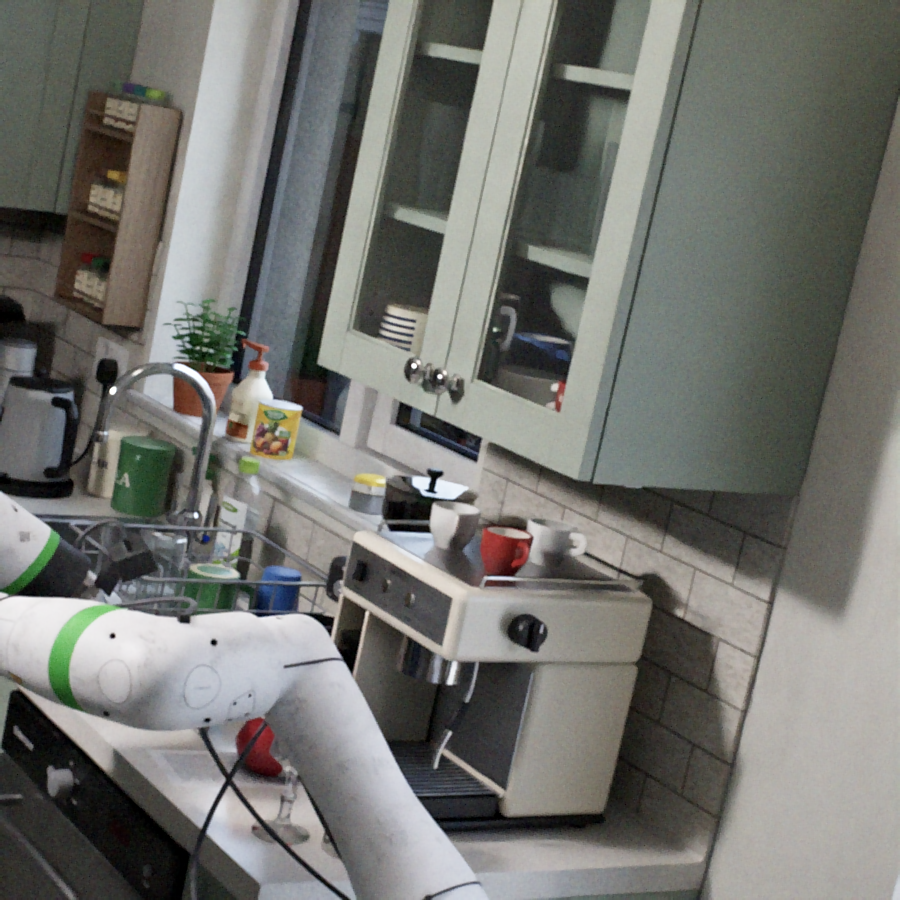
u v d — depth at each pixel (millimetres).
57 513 3893
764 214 2446
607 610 2630
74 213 4338
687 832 2711
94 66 4337
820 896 2512
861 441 2507
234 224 4210
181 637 2183
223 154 4168
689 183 2383
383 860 2202
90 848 2814
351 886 2244
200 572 3214
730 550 2678
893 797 2424
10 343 4157
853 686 2490
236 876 2412
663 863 2651
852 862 2472
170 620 2215
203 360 4077
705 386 2473
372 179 2862
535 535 2709
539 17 2552
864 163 2496
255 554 3757
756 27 2368
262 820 2361
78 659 2205
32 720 3002
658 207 2371
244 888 2394
